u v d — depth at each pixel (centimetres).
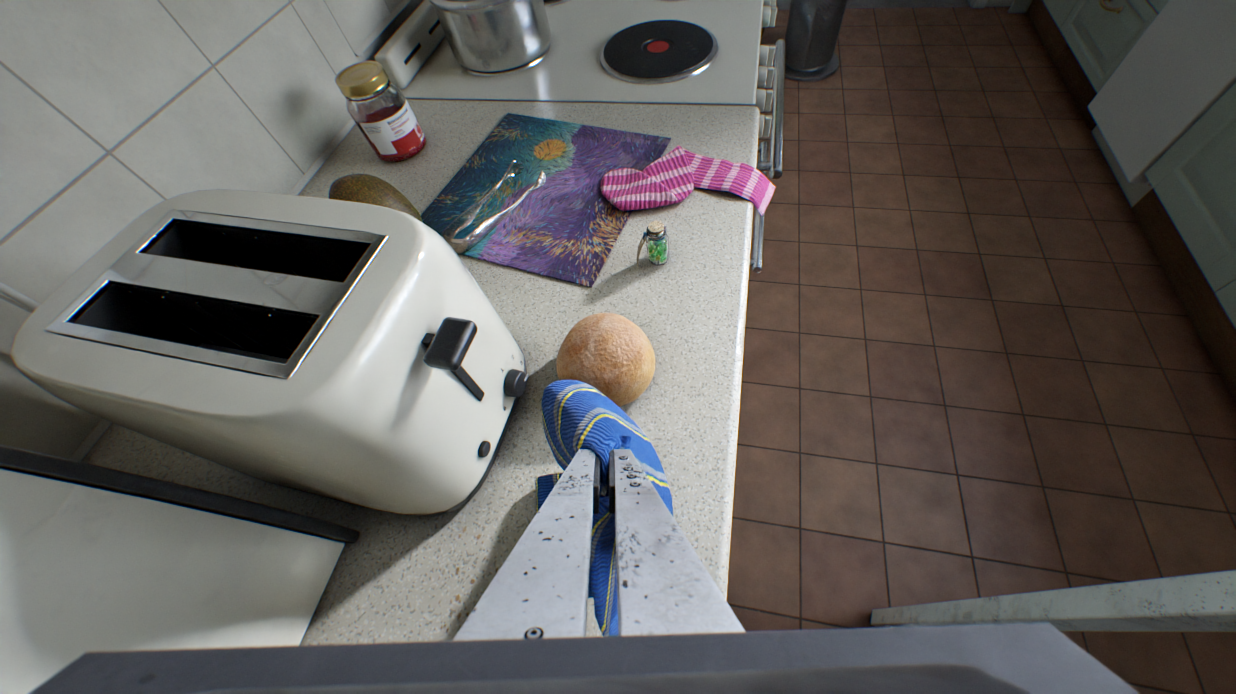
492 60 73.5
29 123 38.5
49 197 40.1
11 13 37.0
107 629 25.1
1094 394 130.0
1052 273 152.7
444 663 5.5
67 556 25.0
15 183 38.1
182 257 33.1
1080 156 180.4
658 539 12.0
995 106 201.0
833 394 136.8
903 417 131.3
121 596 25.7
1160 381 130.4
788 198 182.0
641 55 74.1
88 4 41.2
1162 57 149.1
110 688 5.1
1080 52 187.4
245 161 55.8
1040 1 227.5
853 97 213.3
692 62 71.6
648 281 49.3
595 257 51.4
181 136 49.2
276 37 58.0
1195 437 121.6
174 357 25.7
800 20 207.3
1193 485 115.6
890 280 156.8
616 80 72.3
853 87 217.5
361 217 30.5
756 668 5.6
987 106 201.5
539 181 57.3
